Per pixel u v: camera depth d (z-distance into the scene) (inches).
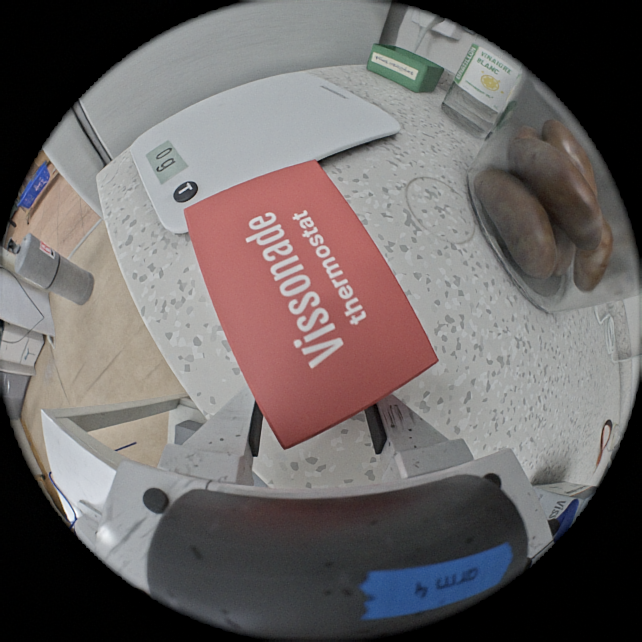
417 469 2.21
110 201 5.58
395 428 2.91
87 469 6.38
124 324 37.00
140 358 36.23
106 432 31.76
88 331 35.44
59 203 40.30
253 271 3.06
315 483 4.68
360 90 8.00
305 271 3.12
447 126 8.07
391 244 6.04
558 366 6.01
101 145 5.44
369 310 3.10
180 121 5.74
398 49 7.42
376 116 6.44
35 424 25.40
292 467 4.72
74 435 7.23
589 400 6.00
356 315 3.07
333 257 3.20
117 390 34.22
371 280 3.18
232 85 7.68
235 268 3.05
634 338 5.05
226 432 2.71
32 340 26.24
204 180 5.18
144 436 33.23
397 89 8.55
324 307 3.05
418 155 7.06
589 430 5.67
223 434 2.67
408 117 7.74
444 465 2.20
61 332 33.97
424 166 6.95
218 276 2.99
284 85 6.60
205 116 5.83
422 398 5.31
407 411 3.20
